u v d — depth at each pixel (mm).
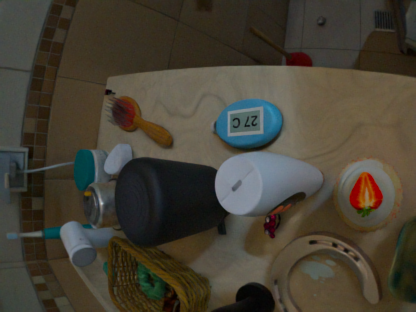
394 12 587
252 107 313
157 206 243
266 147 324
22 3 411
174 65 789
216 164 377
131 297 467
